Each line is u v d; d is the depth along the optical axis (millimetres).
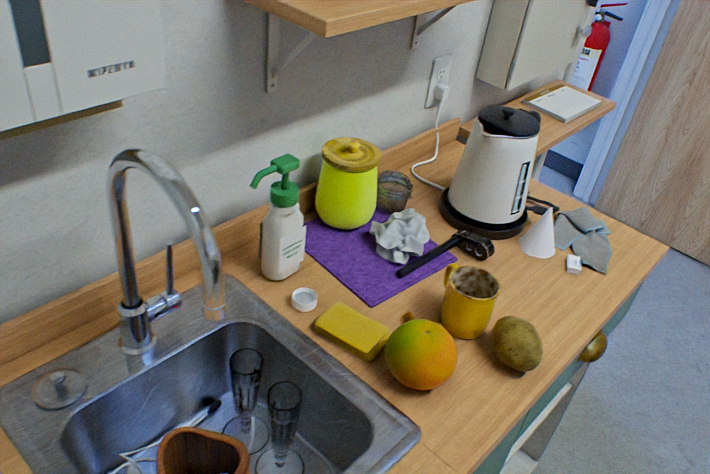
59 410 799
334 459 947
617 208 2982
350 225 1149
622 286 1147
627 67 2738
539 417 1460
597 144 2972
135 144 866
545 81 1845
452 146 1507
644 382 2188
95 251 906
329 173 1104
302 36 1005
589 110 1726
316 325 956
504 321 944
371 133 1292
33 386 818
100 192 862
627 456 1930
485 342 990
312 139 1155
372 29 1128
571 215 1266
